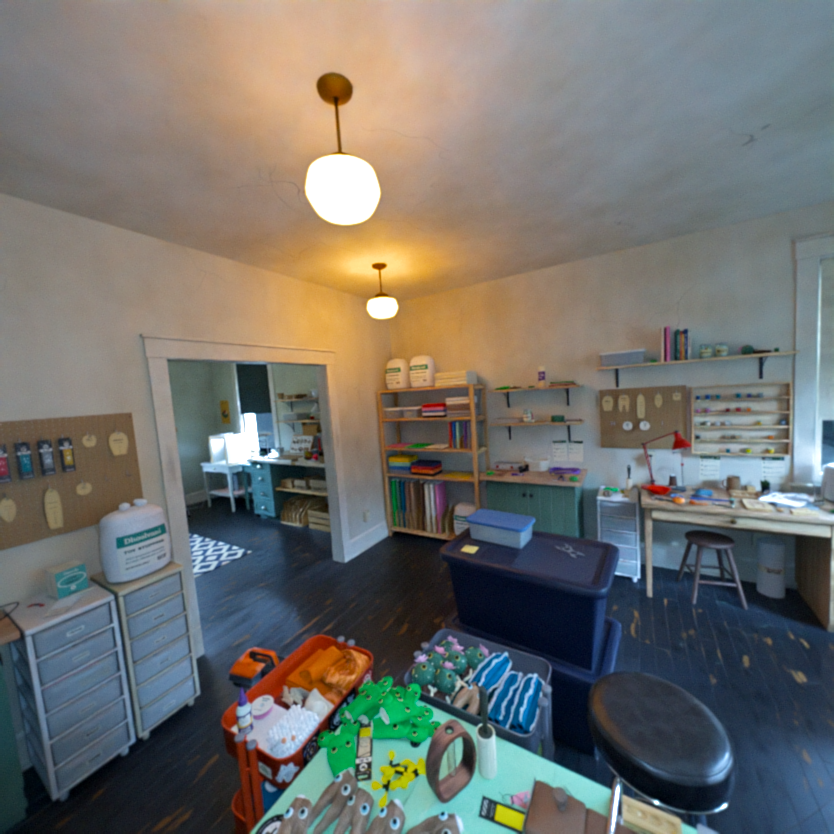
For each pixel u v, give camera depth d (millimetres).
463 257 2988
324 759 949
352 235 2432
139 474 2156
